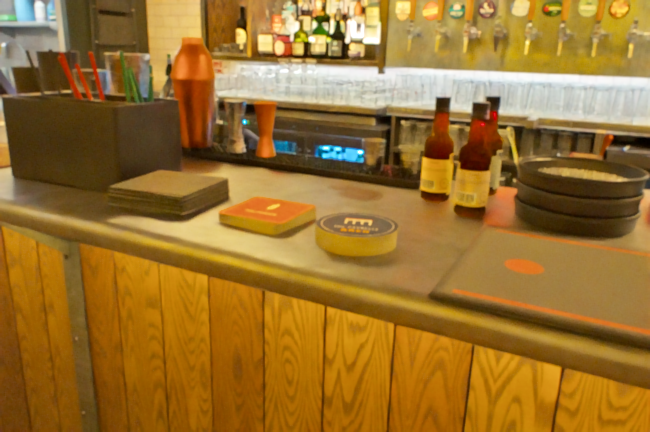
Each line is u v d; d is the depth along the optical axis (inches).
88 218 28.03
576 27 95.74
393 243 24.70
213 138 49.12
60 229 28.63
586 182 26.48
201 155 43.14
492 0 100.90
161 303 41.75
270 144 41.88
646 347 17.16
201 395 42.03
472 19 103.28
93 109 31.33
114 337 45.24
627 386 27.32
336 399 36.08
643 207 32.94
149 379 44.44
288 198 32.66
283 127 123.50
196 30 155.23
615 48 93.82
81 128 32.09
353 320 33.95
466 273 21.88
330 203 31.86
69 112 32.17
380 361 33.76
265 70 148.01
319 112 122.87
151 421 45.64
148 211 29.27
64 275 45.90
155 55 164.24
